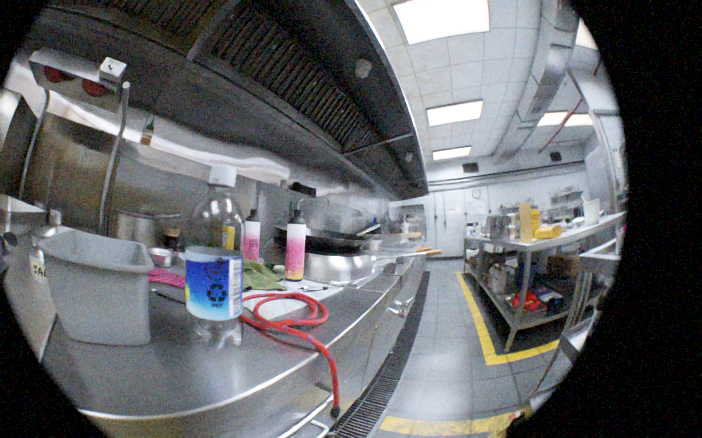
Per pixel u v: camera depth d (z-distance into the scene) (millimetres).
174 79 826
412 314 1522
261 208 1168
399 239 1734
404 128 1882
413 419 259
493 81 1694
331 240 699
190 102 925
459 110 2630
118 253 174
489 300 1230
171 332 143
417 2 1068
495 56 1260
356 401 500
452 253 4419
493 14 711
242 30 897
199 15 679
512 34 760
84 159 382
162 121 788
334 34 944
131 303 99
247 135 1271
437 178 5246
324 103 1669
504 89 1709
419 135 3905
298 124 1616
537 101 1195
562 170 1925
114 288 89
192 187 826
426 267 3845
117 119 571
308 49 1220
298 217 534
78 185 356
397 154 2861
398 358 838
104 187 446
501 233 1084
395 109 1590
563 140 1670
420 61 1931
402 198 5039
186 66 863
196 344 139
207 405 57
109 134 483
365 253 830
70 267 55
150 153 657
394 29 1553
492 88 1837
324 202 1755
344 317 267
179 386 65
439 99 2582
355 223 2273
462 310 1273
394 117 1752
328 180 2079
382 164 3061
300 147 1743
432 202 5216
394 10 1262
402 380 590
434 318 1305
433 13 1124
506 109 2110
